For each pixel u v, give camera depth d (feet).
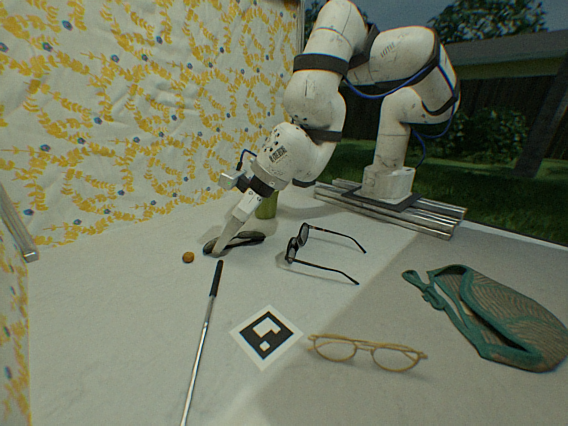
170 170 2.177
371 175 2.150
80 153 1.697
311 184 3.054
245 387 0.885
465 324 1.126
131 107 1.824
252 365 0.960
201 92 2.156
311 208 2.408
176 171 2.219
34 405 0.831
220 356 0.995
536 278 1.434
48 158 1.590
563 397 0.850
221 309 1.224
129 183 1.976
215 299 1.287
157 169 2.096
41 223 1.666
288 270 1.510
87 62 1.578
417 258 1.624
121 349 1.024
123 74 1.729
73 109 1.601
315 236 1.898
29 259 1.583
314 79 1.232
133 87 1.795
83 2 1.482
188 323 1.146
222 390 0.876
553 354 0.936
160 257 1.641
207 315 1.148
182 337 1.077
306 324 1.139
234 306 1.242
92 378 0.914
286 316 1.183
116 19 1.612
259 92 2.585
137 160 1.965
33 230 1.647
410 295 1.310
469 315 1.173
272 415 0.805
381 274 1.472
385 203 2.124
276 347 1.030
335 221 2.140
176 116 2.071
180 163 2.222
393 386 0.887
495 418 0.794
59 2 1.414
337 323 1.144
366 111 26.701
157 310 1.218
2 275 1.090
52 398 0.851
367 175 2.198
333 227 2.036
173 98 2.010
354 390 0.875
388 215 2.126
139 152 1.957
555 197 11.029
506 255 1.653
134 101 1.826
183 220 2.165
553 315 1.134
